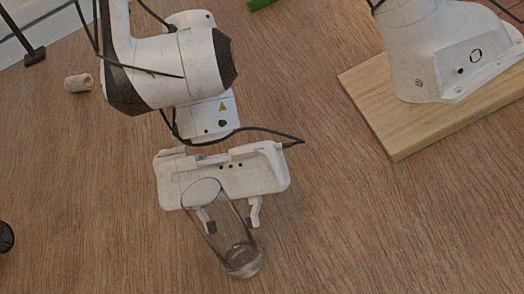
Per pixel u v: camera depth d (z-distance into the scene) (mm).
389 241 1119
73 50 2064
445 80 1252
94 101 1805
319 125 1385
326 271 1127
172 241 1320
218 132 1135
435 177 1173
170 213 1379
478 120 1225
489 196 1102
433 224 1108
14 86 2053
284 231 1224
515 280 984
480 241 1051
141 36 1954
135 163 1543
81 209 1504
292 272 1153
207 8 1914
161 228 1358
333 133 1352
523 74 1231
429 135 1219
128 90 1034
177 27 1116
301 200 1260
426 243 1088
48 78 2001
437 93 1257
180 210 1373
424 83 1256
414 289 1039
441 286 1024
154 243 1336
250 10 1795
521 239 1026
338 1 1675
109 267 1339
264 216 1269
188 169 1175
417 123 1251
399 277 1064
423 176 1185
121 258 1344
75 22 2308
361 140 1307
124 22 1020
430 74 1239
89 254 1390
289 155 1358
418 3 1183
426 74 1243
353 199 1212
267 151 1128
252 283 1171
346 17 1613
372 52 1482
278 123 1441
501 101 1216
